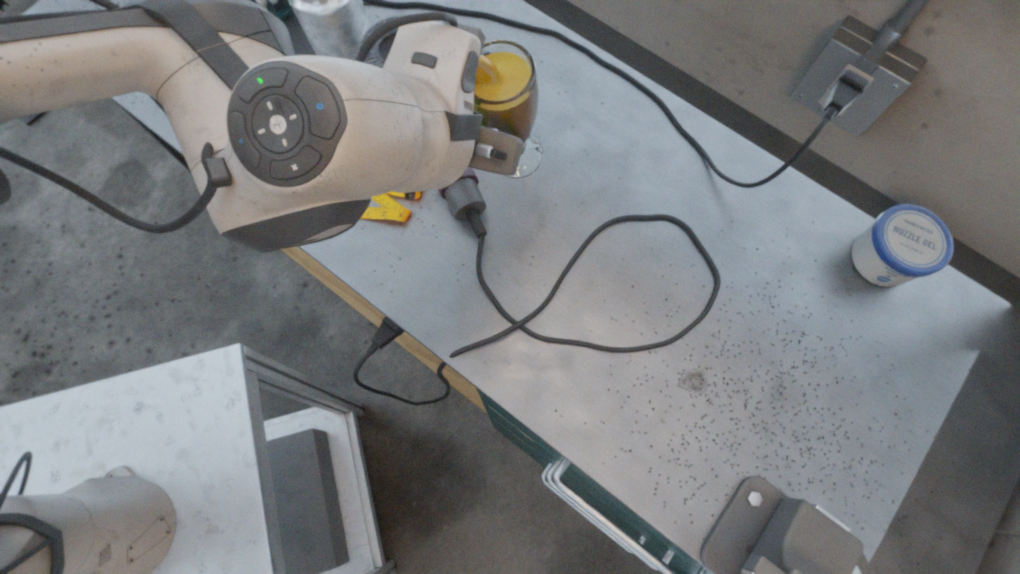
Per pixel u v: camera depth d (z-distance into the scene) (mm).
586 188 805
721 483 682
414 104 363
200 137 360
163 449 822
